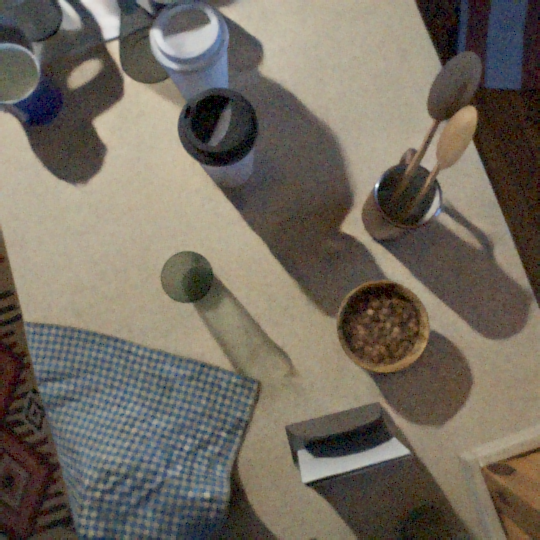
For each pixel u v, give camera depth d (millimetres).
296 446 564
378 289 560
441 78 442
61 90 620
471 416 570
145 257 598
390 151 615
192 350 583
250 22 641
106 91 628
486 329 584
